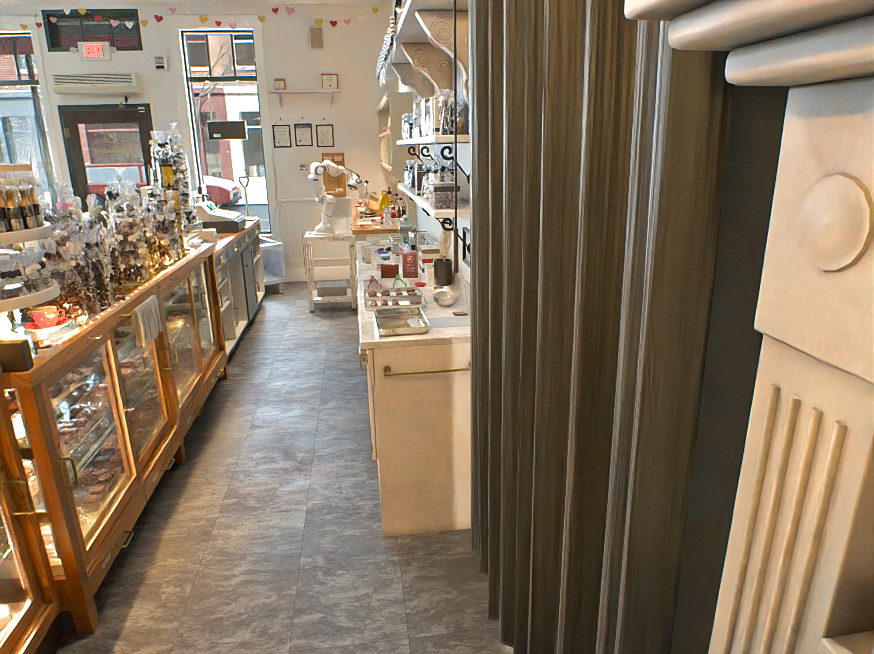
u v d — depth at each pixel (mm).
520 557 1533
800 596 585
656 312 742
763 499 644
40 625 1786
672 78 662
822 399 552
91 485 2381
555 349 1249
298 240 7199
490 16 1453
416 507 2480
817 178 533
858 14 404
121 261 2779
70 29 6411
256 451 3225
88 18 6320
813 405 564
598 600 1157
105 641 1967
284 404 3815
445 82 2924
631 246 853
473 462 2245
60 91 6218
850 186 493
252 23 6411
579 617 1184
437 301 2679
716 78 637
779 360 609
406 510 2478
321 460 3124
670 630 846
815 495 566
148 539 2497
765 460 636
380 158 7019
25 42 6517
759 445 647
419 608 2106
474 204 1940
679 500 787
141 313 2458
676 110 667
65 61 6284
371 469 3031
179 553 2408
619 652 913
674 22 551
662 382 759
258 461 3122
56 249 2299
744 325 799
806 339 559
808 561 572
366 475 2975
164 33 6338
